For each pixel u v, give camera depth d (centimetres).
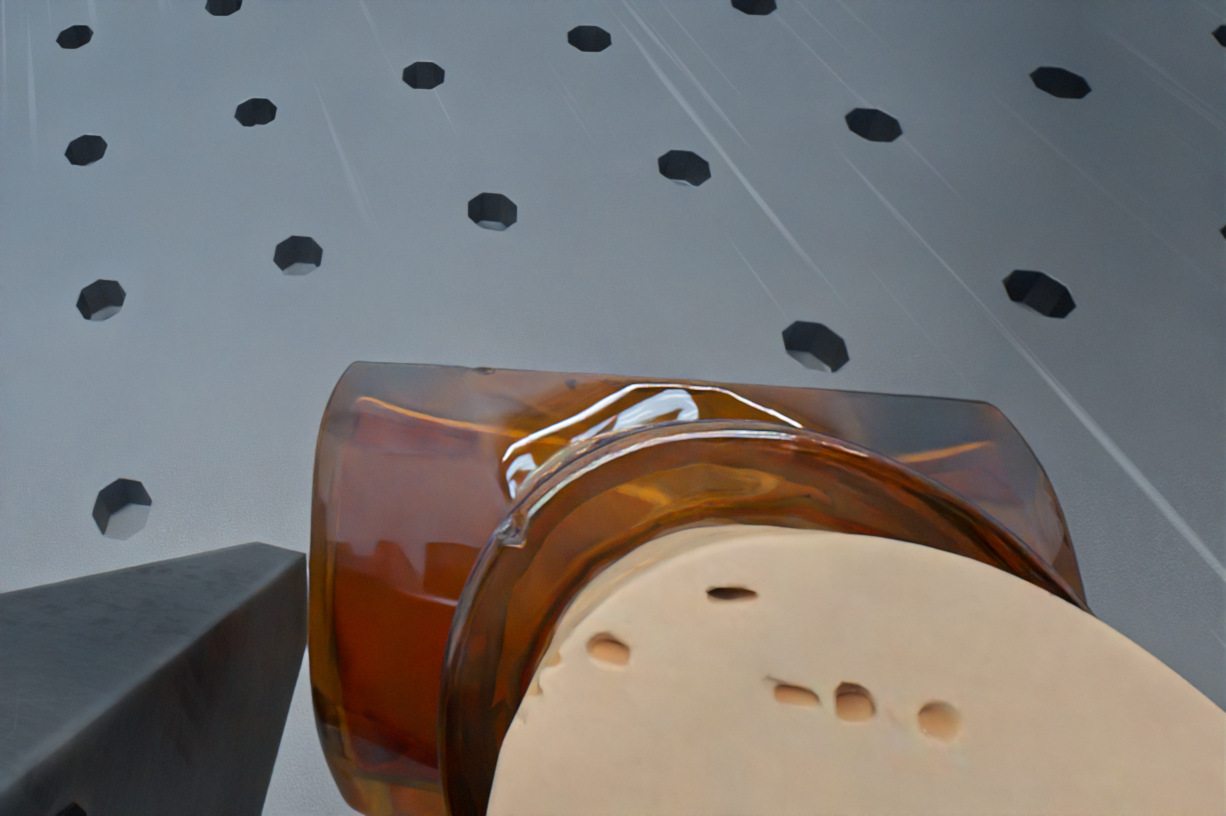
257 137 28.7
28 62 32.7
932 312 21.8
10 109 31.1
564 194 25.6
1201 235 22.2
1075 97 26.4
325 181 27.1
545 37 30.1
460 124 27.9
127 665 5.8
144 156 28.7
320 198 26.6
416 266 24.6
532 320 23.0
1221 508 18.2
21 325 24.9
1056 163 24.2
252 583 8.1
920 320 21.7
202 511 20.8
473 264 24.4
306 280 24.7
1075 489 18.8
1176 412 19.5
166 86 30.9
